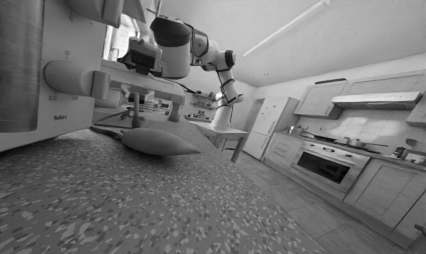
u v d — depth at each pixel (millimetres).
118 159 117
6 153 93
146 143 124
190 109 3162
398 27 1078
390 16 1003
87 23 114
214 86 3210
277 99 2183
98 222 58
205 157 170
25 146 107
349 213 1163
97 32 129
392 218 929
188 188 96
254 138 2463
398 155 1107
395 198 943
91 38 123
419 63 1289
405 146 1236
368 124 1499
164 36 258
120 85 223
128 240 53
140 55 204
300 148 1626
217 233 65
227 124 898
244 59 2209
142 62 223
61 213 58
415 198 870
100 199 70
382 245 872
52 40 88
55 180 77
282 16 1204
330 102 1678
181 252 53
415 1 872
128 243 52
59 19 89
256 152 2315
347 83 1564
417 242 537
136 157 129
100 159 111
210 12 1335
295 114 2198
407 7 918
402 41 1205
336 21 1141
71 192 71
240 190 108
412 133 1220
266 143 2156
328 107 1655
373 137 1437
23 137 87
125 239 53
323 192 1372
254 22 1347
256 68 2473
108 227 57
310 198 1306
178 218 69
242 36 1612
